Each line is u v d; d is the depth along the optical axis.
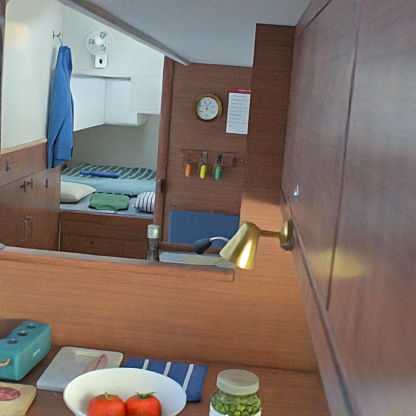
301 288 0.780
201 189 3.106
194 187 3.107
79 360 1.371
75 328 1.452
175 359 1.443
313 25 0.906
